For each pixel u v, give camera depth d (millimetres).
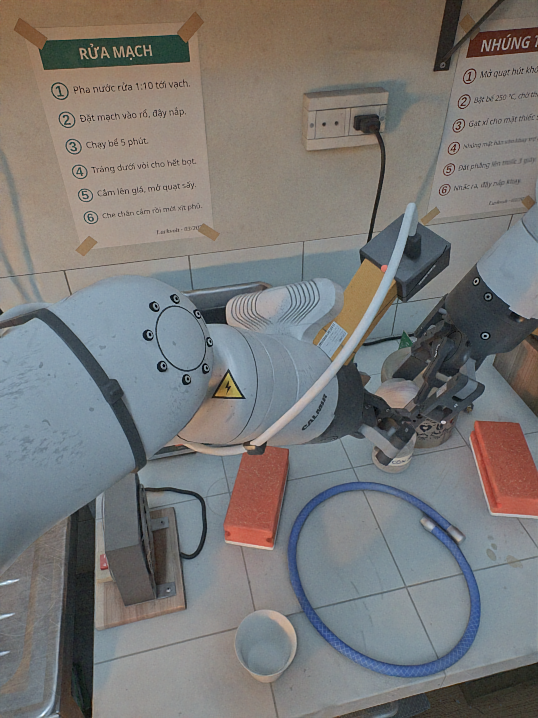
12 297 884
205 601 706
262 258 944
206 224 880
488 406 968
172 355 212
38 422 173
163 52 715
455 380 464
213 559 750
